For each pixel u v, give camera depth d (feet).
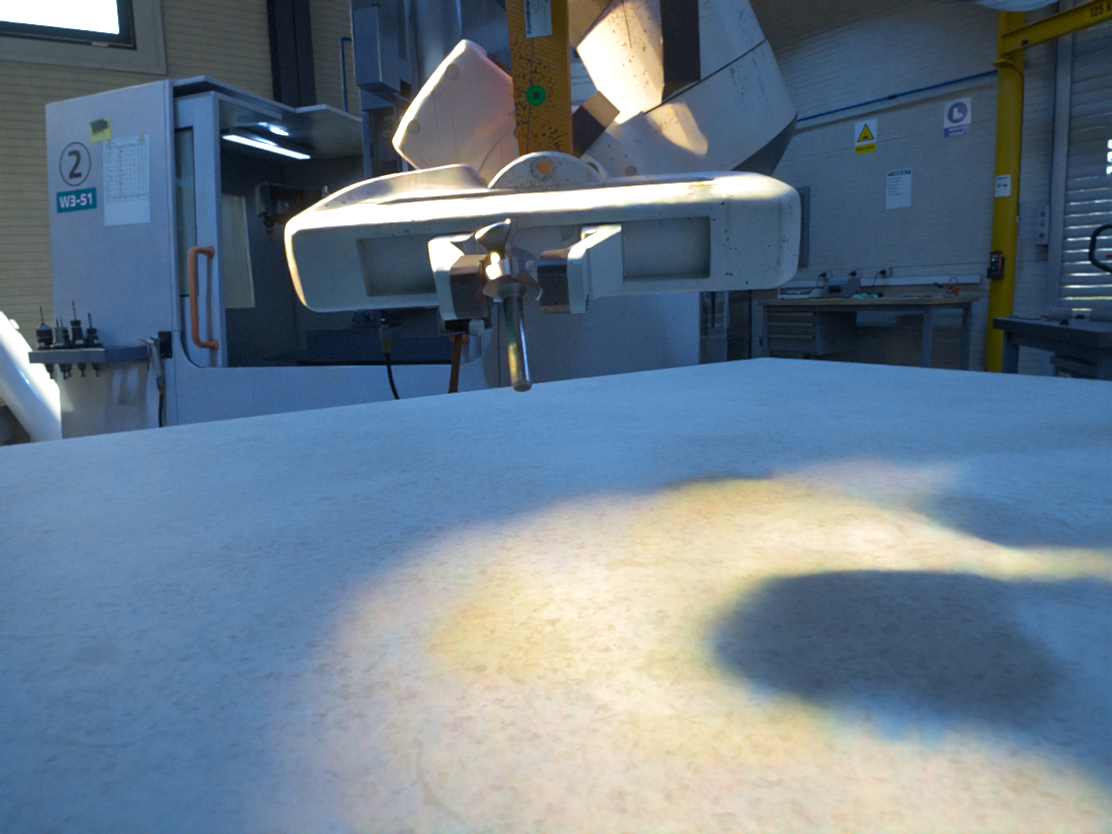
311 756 0.655
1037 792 0.562
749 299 21.995
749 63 1.202
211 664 0.832
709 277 0.852
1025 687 0.715
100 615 0.975
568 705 0.727
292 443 2.190
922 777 0.591
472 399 3.013
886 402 2.539
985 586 0.964
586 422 2.363
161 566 1.162
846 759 0.621
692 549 1.159
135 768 0.639
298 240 0.883
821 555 1.108
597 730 0.682
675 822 0.556
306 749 0.665
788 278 0.859
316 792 0.604
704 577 1.043
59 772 0.633
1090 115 14.028
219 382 7.520
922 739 0.642
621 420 2.376
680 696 0.735
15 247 12.904
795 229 0.829
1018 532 1.167
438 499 1.510
